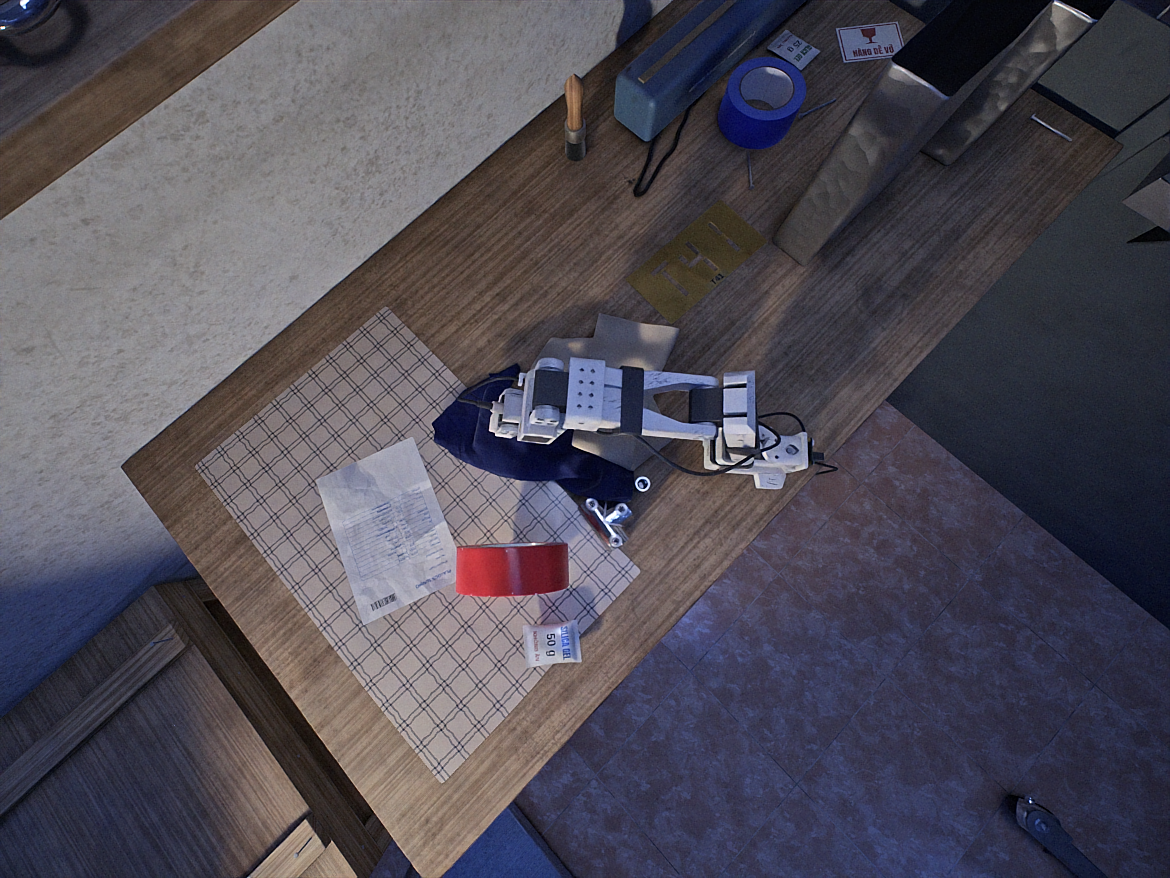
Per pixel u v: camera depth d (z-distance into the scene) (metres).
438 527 0.566
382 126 0.529
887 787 1.168
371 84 0.486
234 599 0.561
